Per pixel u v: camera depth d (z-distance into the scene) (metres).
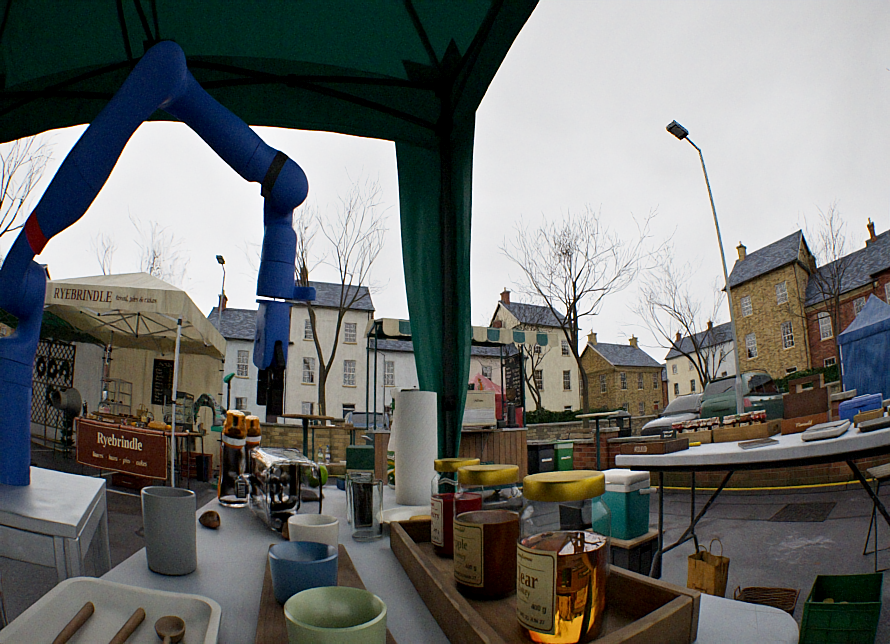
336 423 8.773
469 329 1.422
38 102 0.922
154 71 0.409
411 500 0.886
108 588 0.197
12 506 0.224
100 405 5.177
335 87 1.554
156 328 6.293
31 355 0.363
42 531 0.243
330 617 0.229
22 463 0.316
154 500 0.306
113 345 6.008
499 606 0.318
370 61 1.586
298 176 0.634
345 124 1.541
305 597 0.221
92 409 5.582
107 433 3.662
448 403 1.446
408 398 0.931
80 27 0.881
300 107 1.477
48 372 5.019
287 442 8.316
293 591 0.275
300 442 8.431
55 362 5.149
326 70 1.547
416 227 1.579
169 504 0.314
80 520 0.315
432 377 1.491
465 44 1.514
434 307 1.557
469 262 1.428
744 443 1.304
